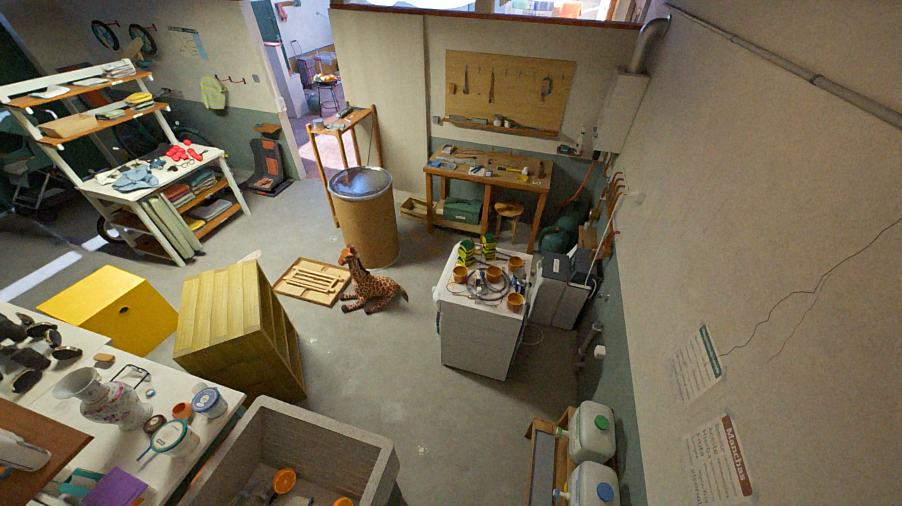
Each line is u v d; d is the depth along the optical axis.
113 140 4.567
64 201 4.071
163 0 3.408
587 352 2.379
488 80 3.009
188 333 1.704
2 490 0.841
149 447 1.311
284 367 2.019
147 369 1.583
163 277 3.179
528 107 3.066
